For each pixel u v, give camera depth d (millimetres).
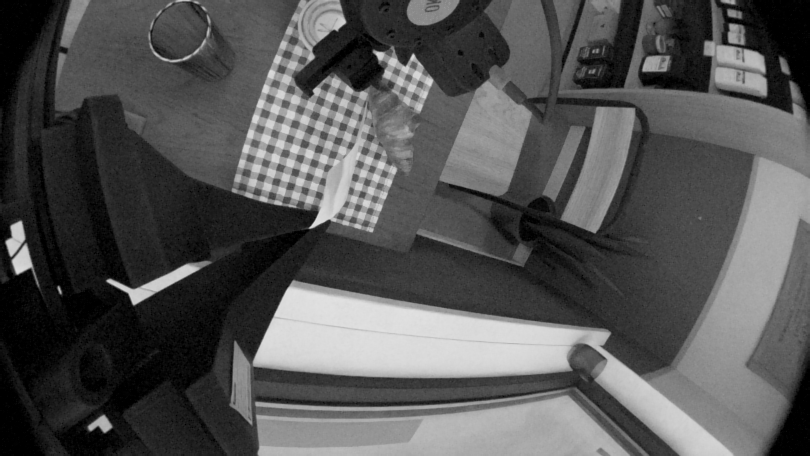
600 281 1177
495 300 784
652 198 1032
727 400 551
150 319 59
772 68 429
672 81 798
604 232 637
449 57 149
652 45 828
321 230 102
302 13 316
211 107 338
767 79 481
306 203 434
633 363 688
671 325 849
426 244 1143
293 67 358
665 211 969
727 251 707
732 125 604
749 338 552
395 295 561
